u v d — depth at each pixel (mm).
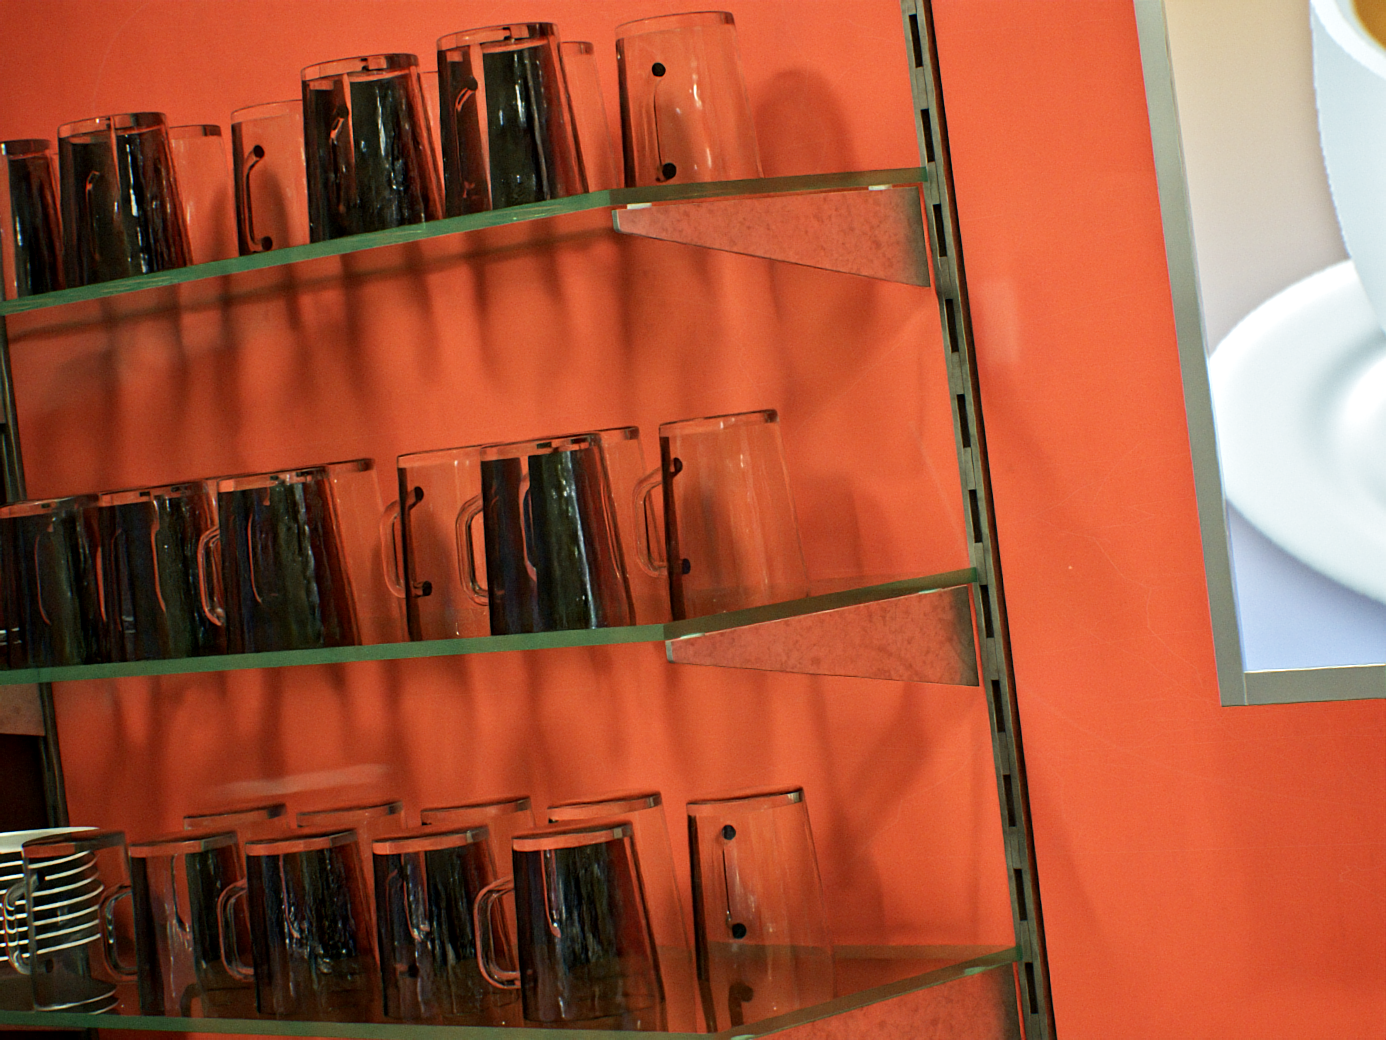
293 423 2548
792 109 2232
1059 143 2107
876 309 2206
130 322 2650
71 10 2660
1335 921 2038
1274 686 1876
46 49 2683
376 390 2491
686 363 2309
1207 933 2095
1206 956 2097
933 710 2209
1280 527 1868
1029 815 2172
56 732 2754
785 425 2261
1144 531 2097
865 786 2249
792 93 2231
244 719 2613
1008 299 2142
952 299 2170
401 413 2478
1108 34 2077
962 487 2172
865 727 2244
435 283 2445
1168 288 2069
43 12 2681
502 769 2450
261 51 2532
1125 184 2081
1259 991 2076
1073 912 2156
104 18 2637
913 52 2163
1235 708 2068
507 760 2446
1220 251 1874
